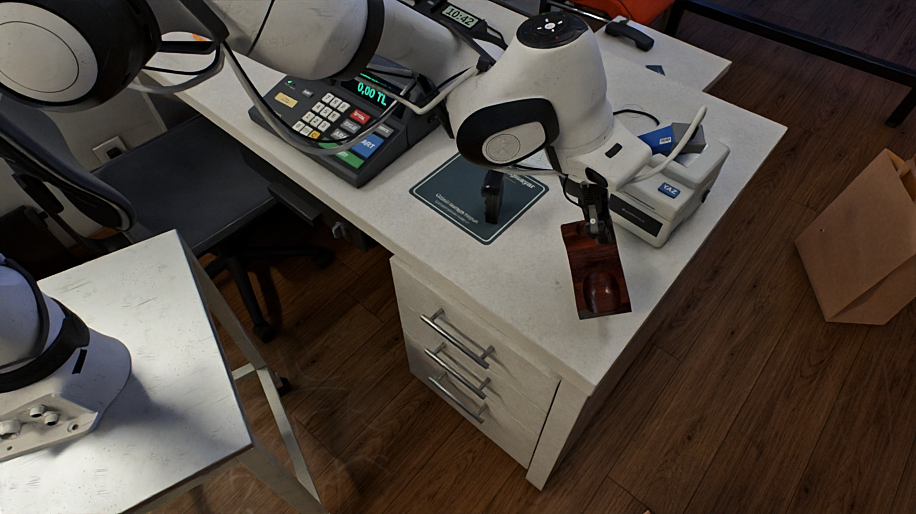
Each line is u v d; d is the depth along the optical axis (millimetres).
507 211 971
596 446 1446
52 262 1678
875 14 2732
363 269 1799
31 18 349
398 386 1549
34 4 348
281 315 1693
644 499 1367
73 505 691
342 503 1363
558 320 835
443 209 975
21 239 1599
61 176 994
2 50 354
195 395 778
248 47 450
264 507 1358
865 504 1362
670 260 904
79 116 1583
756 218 1928
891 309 1610
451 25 612
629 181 628
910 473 1407
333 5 447
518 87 545
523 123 550
